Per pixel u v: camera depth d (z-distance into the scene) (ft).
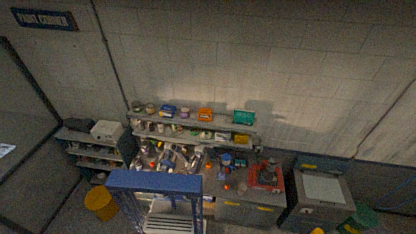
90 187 10.590
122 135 8.009
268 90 6.218
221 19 5.031
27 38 6.352
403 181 8.098
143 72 6.519
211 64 5.926
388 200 9.161
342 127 6.731
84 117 8.624
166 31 5.469
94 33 5.857
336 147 7.422
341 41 4.928
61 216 9.478
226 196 7.341
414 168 7.497
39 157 8.208
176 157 8.512
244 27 5.073
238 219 8.628
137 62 6.296
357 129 6.686
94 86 7.293
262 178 7.522
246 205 7.598
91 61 6.558
